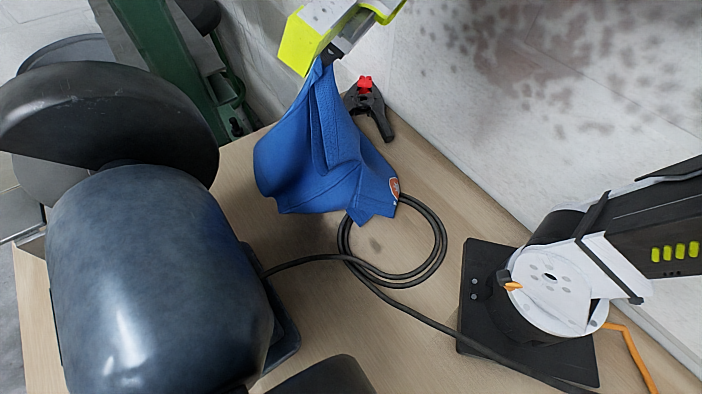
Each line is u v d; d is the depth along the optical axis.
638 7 0.234
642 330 0.358
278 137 0.357
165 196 0.230
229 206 0.454
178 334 0.172
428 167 0.492
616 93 0.274
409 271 0.398
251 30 1.055
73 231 0.204
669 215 0.168
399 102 0.549
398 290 0.385
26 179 0.271
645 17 0.234
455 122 0.457
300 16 0.175
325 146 0.337
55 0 1.120
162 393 0.167
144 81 0.276
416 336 0.356
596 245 0.210
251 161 0.500
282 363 0.341
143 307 0.174
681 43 0.225
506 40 0.330
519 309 0.295
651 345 0.349
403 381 0.331
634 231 0.181
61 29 1.182
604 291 0.230
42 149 0.247
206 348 0.179
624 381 0.330
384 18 0.216
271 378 0.333
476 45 0.366
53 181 0.285
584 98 0.297
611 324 0.342
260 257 0.410
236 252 0.238
